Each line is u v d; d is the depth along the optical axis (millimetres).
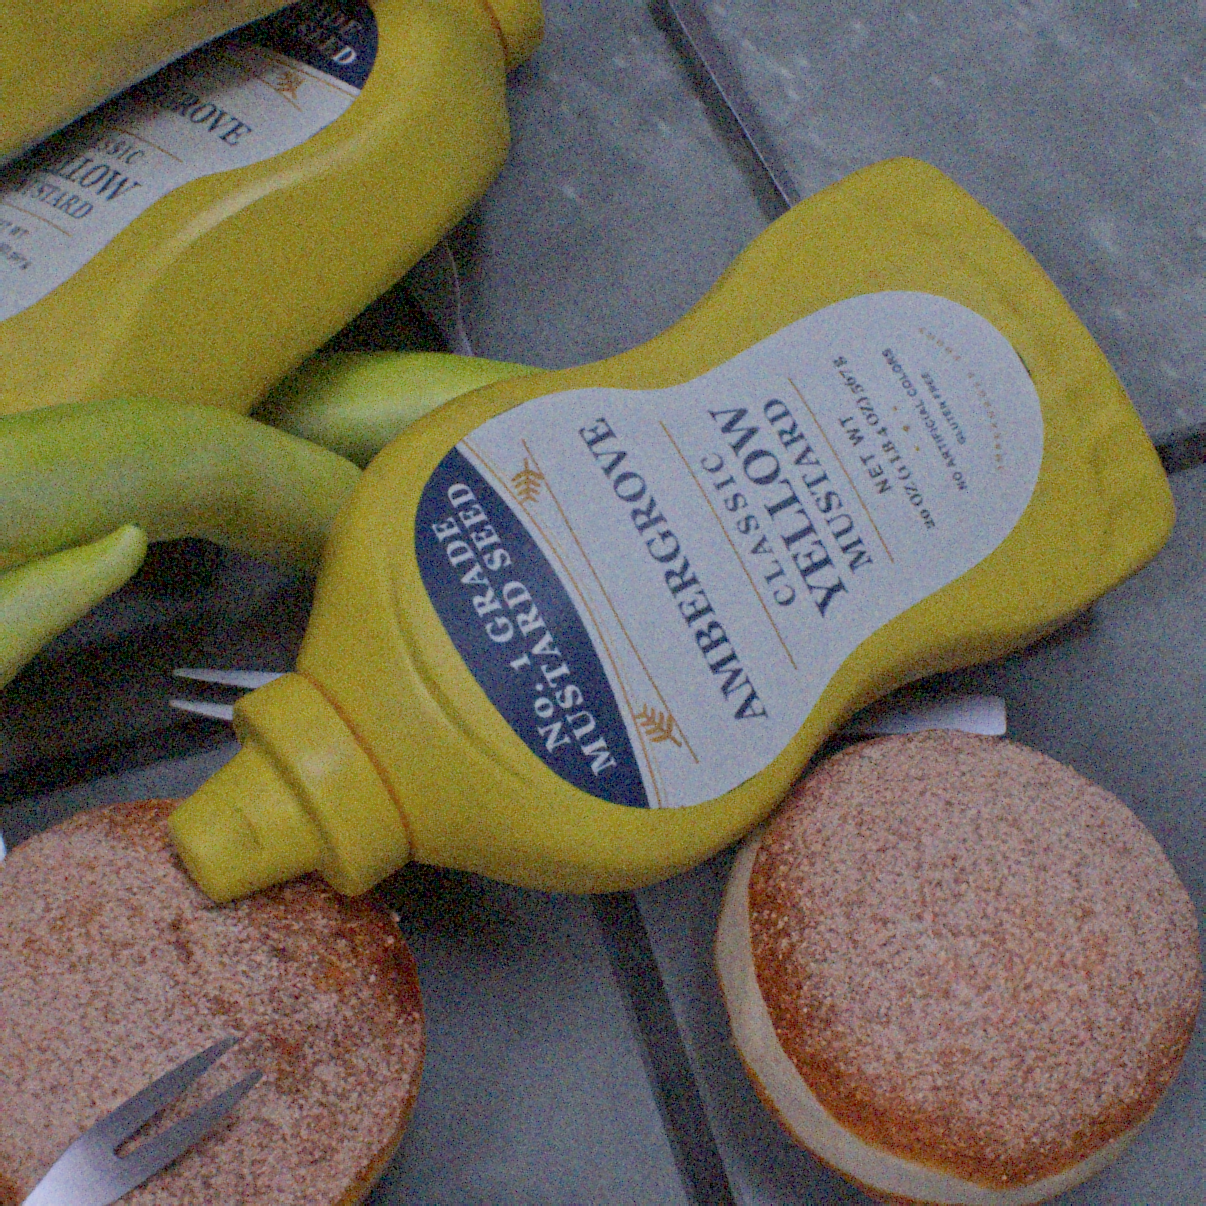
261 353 461
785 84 557
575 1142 463
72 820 444
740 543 430
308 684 420
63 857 432
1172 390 524
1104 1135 415
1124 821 435
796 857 429
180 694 500
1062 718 495
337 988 424
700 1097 468
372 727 412
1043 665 500
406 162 461
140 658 503
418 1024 433
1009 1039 405
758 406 439
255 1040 412
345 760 411
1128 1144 427
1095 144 549
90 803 491
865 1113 411
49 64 438
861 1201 457
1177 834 485
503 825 414
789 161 549
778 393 440
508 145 491
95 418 389
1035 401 445
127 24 425
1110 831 430
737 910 439
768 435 437
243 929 423
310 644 427
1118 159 548
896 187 464
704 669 425
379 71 464
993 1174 412
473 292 536
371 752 413
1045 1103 406
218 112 466
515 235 542
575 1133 463
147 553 512
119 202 456
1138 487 451
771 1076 427
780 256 454
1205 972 474
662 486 431
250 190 452
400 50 466
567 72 559
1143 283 535
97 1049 408
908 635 436
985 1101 405
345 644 417
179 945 418
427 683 409
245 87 469
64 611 383
